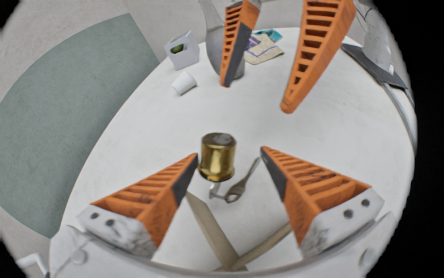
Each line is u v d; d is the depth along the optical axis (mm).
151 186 78
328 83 206
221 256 79
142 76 917
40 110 316
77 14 361
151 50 996
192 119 311
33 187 247
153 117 392
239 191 122
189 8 682
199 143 257
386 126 69
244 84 321
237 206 160
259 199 153
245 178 119
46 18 184
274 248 104
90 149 562
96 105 602
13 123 179
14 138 185
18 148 203
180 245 149
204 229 98
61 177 396
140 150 318
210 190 111
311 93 215
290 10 491
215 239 100
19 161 201
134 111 489
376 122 93
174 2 652
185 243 149
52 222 281
